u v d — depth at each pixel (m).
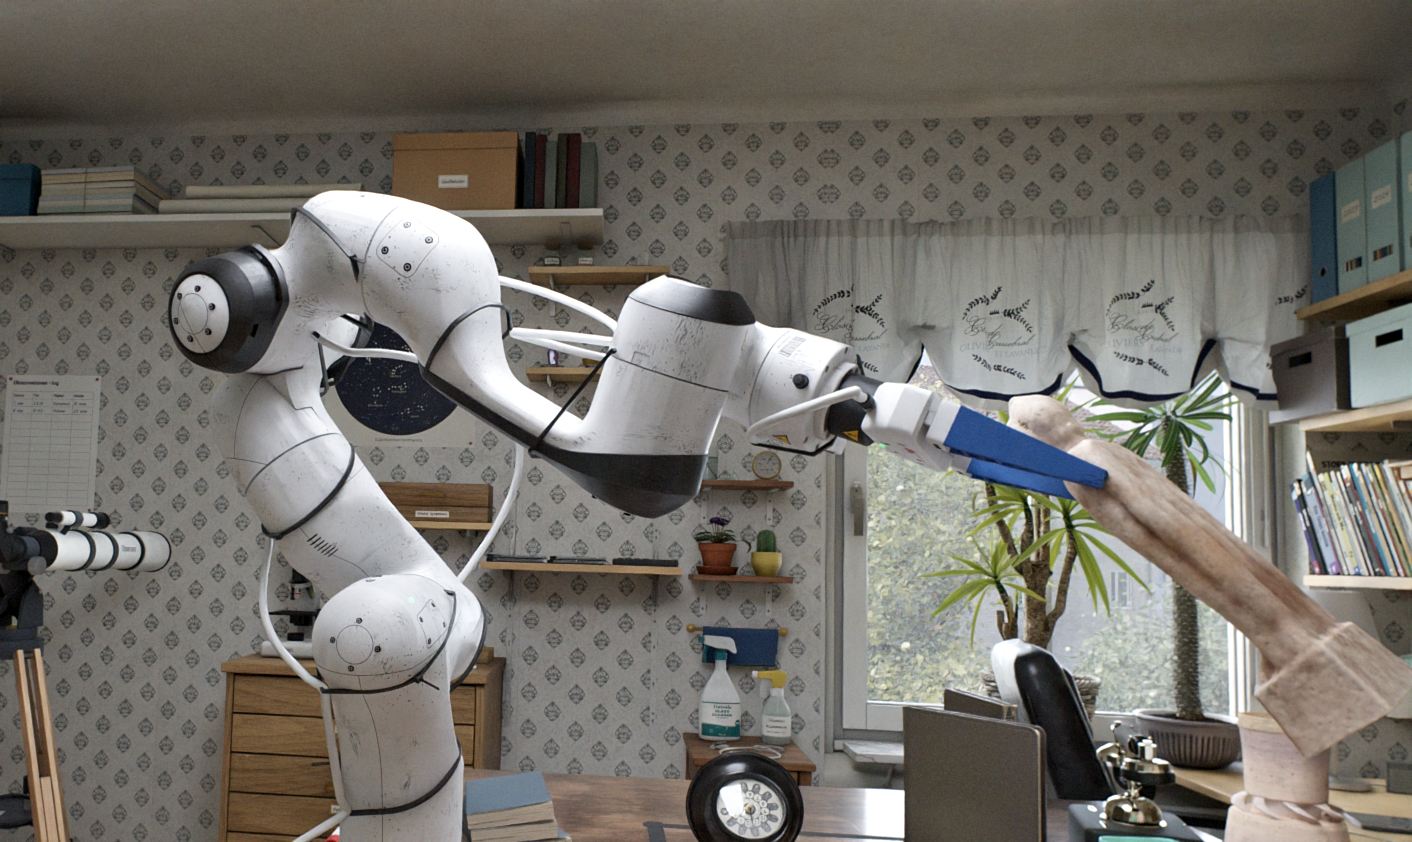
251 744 2.503
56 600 3.031
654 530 2.811
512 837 1.301
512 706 2.838
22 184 2.887
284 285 0.878
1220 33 2.424
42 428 3.077
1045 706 2.010
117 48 2.659
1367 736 2.563
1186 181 2.717
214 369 0.903
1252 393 2.596
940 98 2.788
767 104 2.851
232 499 2.986
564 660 2.829
